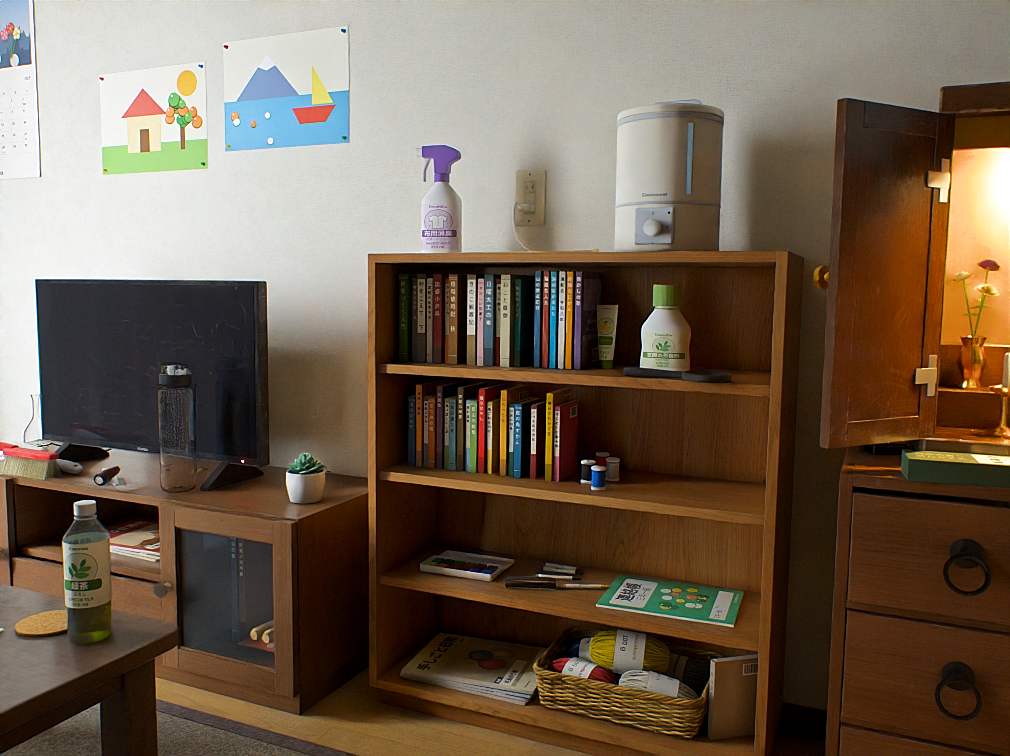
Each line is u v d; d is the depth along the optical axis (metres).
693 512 1.480
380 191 2.004
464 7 1.874
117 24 2.297
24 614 1.406
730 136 1.666
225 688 1.835
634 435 1.771
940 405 1.376
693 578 1.746
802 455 1.663
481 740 1.671
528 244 1.861
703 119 1.470
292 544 1.690
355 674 1.938
